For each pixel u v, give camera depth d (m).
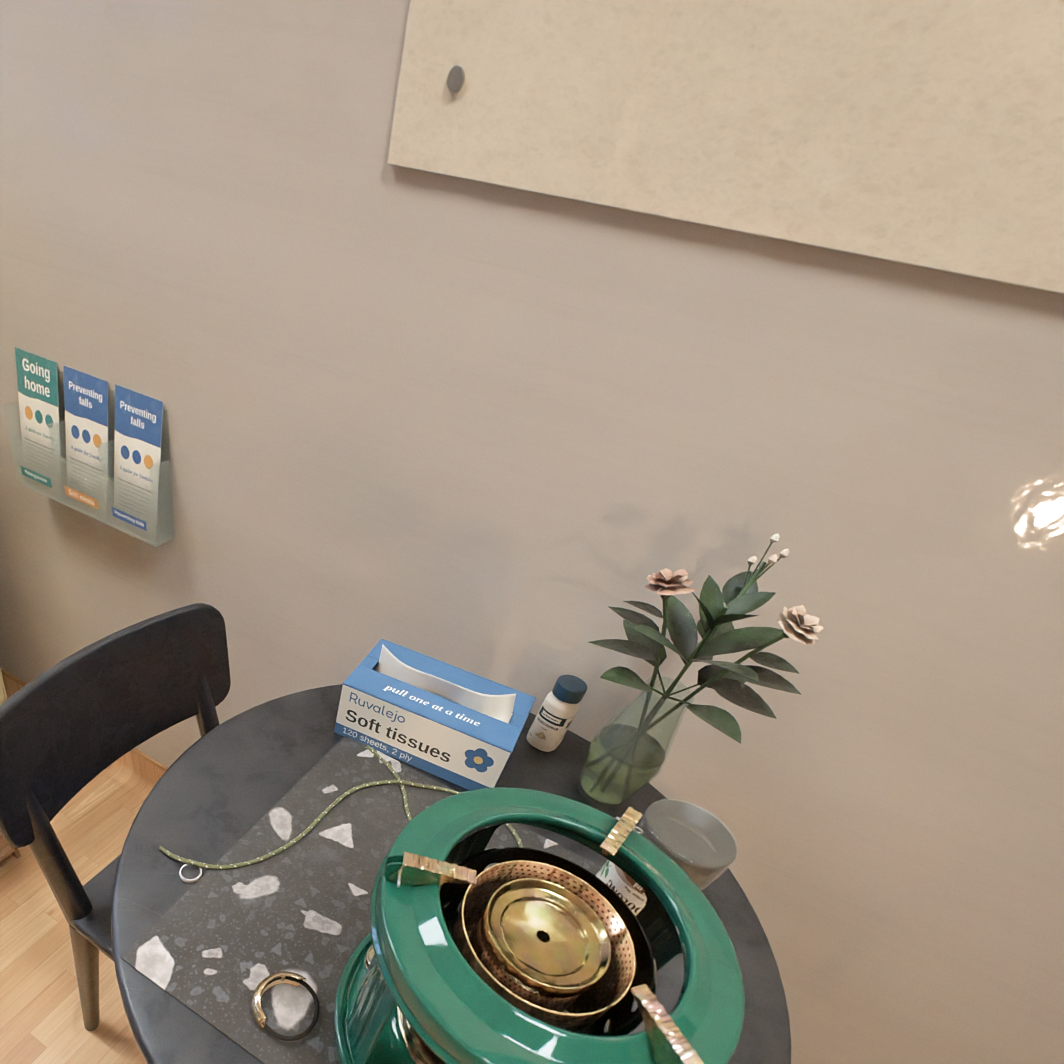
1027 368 0.480
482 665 0.898
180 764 0.713
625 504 0.681
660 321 0.579
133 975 0.535
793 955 0.899
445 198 0.611
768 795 0.783
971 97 0.422
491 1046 0.307
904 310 0.496
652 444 0.637
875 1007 0.876
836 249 0.493
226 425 0.896
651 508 0.670
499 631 0.852
